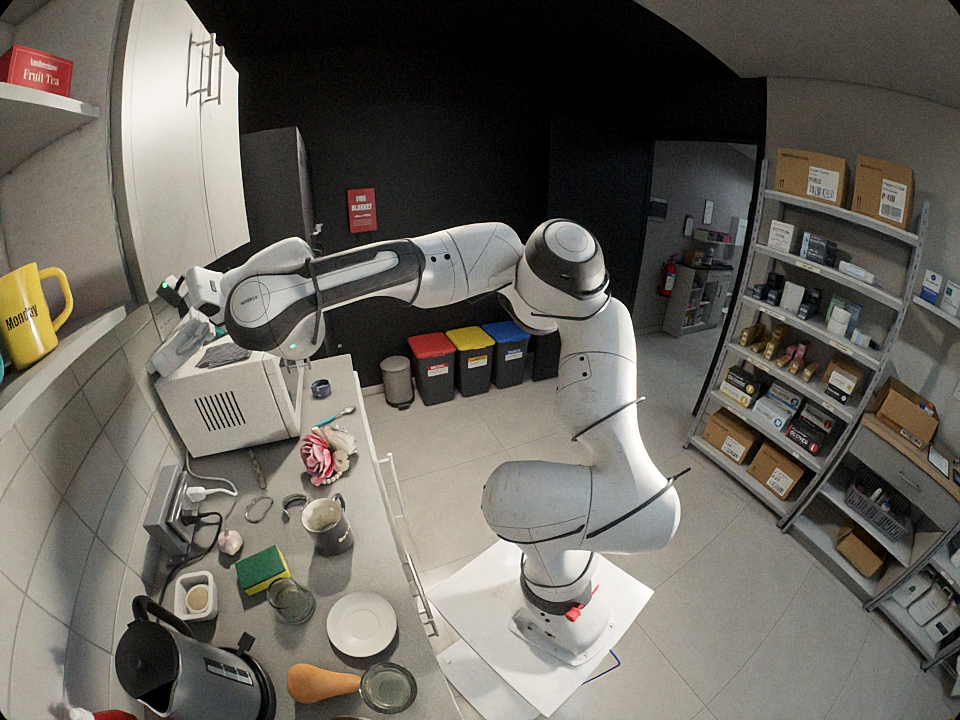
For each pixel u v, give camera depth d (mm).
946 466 451
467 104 1851
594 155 2005
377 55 1462
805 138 1039
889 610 512
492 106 1917
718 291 3642
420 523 1583
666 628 1014
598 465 380
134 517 424
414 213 2100
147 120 260
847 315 961
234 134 709
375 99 1618
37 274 136
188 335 337
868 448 838
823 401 1094
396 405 2446
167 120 320
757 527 1374
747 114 1318
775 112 1132
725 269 3489
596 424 369
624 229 2403
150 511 435
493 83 1828
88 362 379
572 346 427
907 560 528
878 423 810
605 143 1984
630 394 388
